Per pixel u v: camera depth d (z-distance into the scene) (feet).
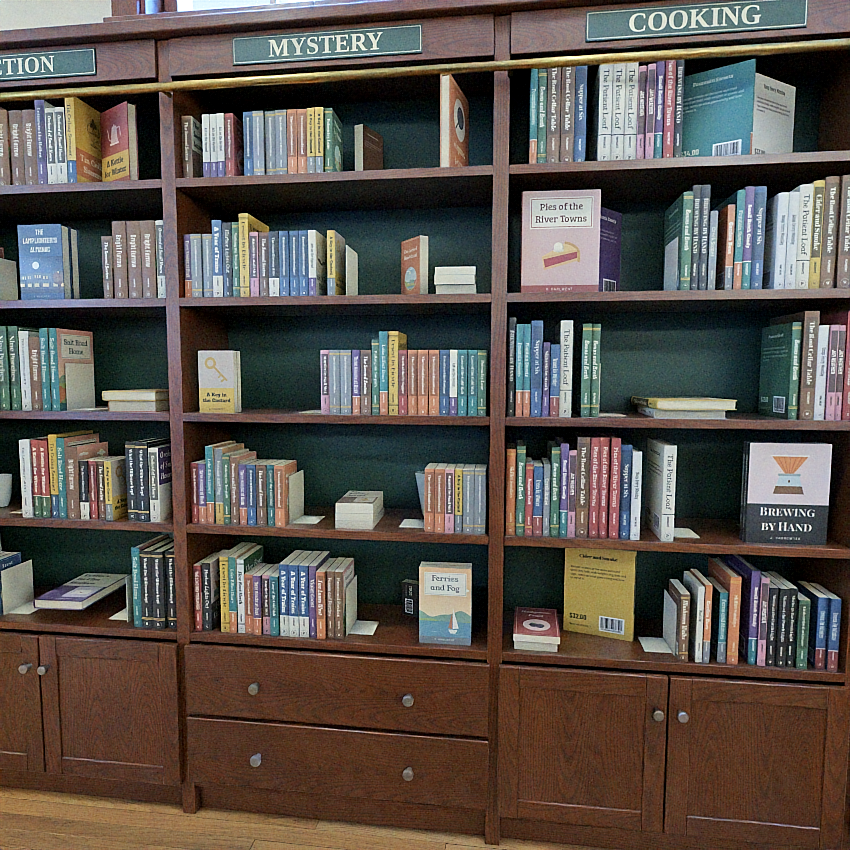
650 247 5.764
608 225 5.475
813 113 5.485
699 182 5.165
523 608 5.925
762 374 5.419
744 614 5.192
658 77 4.847
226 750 5.673
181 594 5.670
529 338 5.110
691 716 5.094
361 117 6.016
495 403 5.136
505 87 4.909
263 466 5.523
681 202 4.916
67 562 6.867
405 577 6.359
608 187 5.310
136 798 6.032
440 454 6.199
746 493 5.042
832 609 4.957
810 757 4.994
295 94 5.842
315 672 5.489
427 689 5.363
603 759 5.224
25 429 6.794
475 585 6.267
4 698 5.962
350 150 6.058
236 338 6.380
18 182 5.640
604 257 5.464
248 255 5.360
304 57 5.047
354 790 5.537
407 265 5.651
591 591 5.650
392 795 5.492
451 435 6.168
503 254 5.023
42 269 5.664
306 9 4.936
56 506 5.839
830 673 4.965
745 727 5.043
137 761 5.826
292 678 5.523
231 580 5.655
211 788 5.912
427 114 5.930
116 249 5.523
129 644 5.709
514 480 5.244
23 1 6.421
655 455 5.343
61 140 5.538
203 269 5.446
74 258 5.801
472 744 5.351
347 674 5.450
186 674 5.661
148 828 5.667
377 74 4.814
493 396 5.133
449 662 5.329
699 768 5.122
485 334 6.037
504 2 4.733
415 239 5.513
